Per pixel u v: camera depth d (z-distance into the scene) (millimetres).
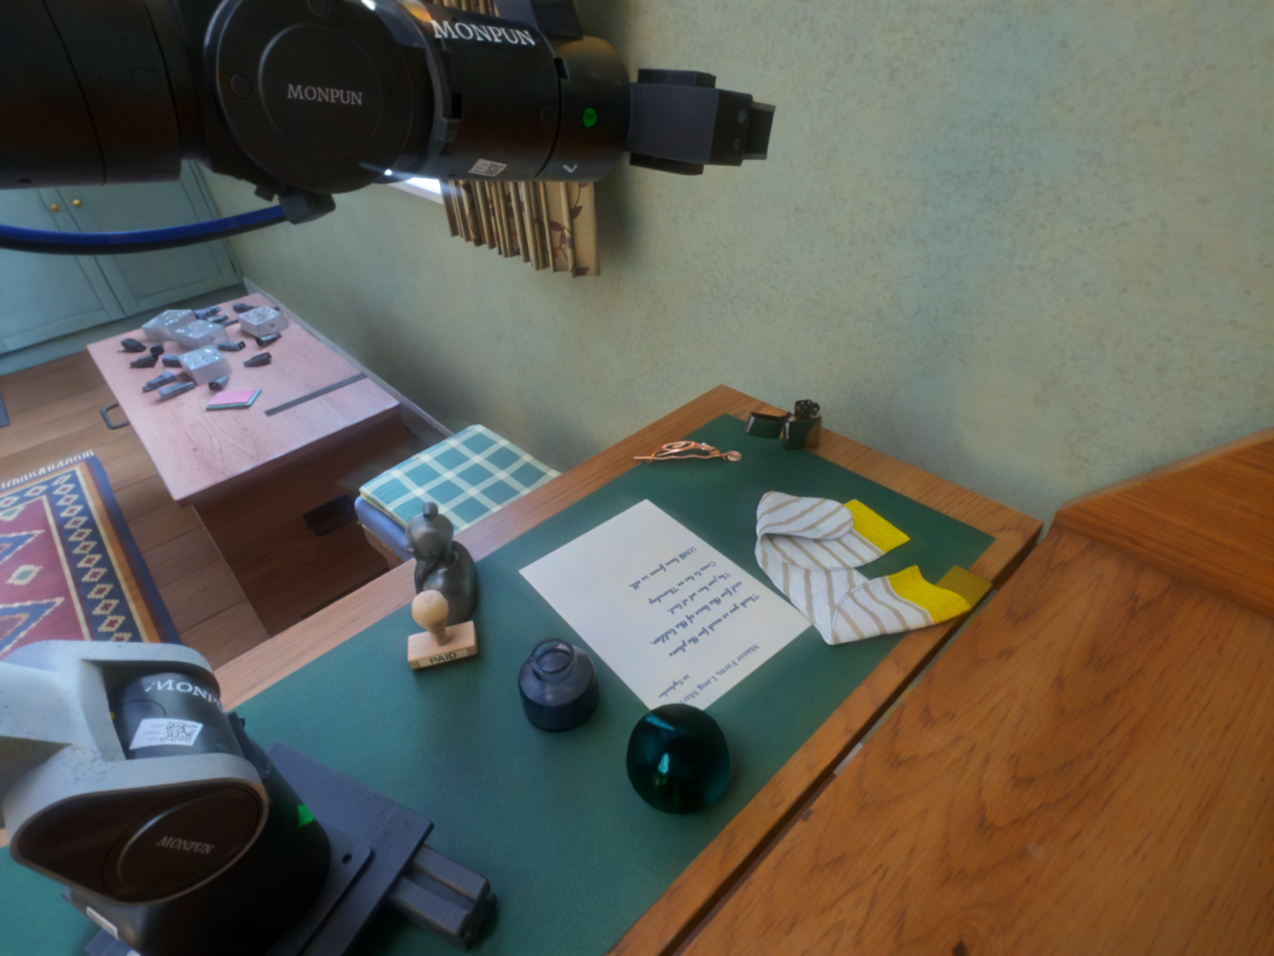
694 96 257
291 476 1348
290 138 202
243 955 329
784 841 407
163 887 272
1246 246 497
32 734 240
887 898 380
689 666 512
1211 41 464
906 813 416
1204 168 495
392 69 212
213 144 201
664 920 378
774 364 899
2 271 2570
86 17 168
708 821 419
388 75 212
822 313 805
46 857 235
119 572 1740
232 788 275
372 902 362
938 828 407
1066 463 667
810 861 397
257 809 288
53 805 229
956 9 567
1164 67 487
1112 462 635
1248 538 499
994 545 590
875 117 656
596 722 480
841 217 731
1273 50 445
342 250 1969
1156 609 525
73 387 2601
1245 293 509
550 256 963
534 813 431
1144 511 545
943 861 393
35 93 166
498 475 1215
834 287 777
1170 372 568
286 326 1767
